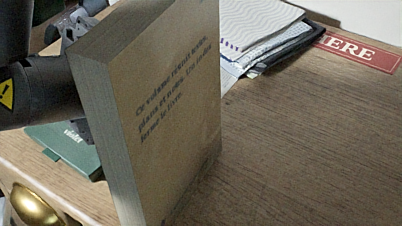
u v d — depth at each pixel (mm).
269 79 567
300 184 448
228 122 515
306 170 460
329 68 577
